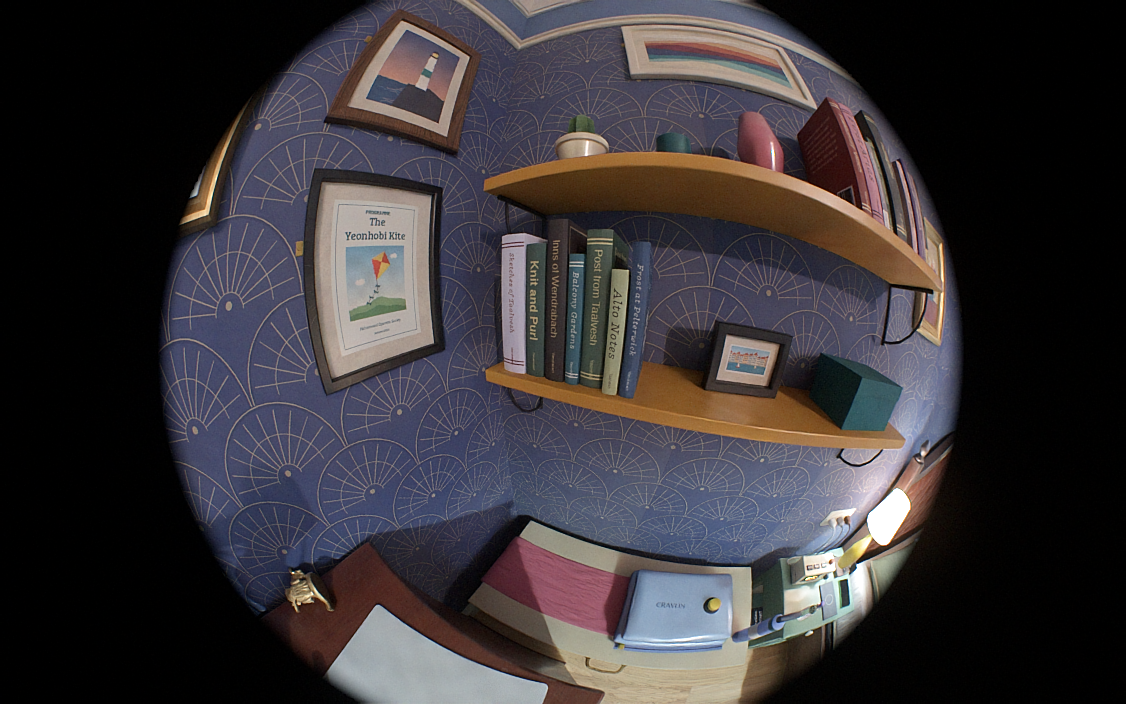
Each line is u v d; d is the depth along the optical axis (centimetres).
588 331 32.7
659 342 45.0
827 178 11.9
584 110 33.8
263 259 9.9
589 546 68.9
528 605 43.8
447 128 28.3
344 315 24.3
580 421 59.0
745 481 42.5
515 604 43.9
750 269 32.5
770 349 28.9
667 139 22.3
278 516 9.5
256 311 10.6
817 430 18.7
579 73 28.8
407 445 39.1
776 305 31.6
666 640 23.6
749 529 43.9
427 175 30.9
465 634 14.1
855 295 19.6
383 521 31.0
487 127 37.9
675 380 38.0
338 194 17.1
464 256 46.5
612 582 52.6
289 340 16.5
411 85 15.4
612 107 31.2
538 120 38.7
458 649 10.9
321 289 19.8
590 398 32.7
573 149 26.8
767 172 13.6
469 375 55.3
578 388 34.7
